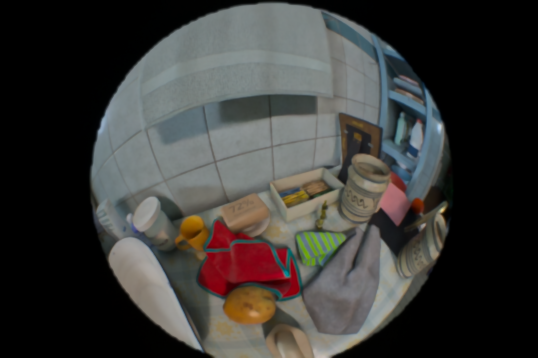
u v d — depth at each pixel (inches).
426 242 3.00
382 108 16.70
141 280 4.56
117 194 6.73
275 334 3.45
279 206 12.48
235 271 7.03
